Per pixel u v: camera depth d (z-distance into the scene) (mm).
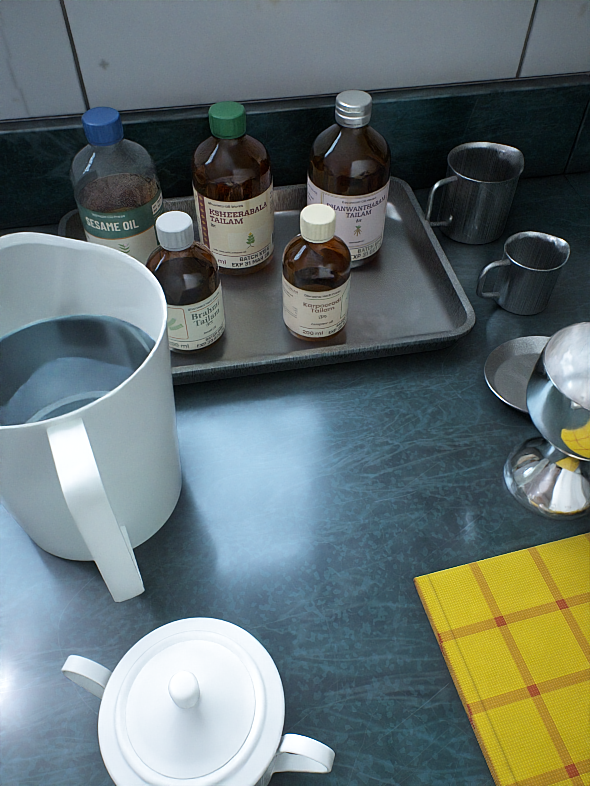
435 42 671
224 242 639
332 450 542
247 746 340
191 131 680
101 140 559
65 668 368
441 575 464
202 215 630
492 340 621
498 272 643
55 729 411
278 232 725
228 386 586
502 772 388
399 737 407
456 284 626
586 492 493
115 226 597
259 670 366
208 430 556
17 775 395
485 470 529
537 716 407
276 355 569
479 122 724
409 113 703
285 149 712
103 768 397
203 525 499
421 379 590
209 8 614
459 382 588
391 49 669
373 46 664
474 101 705
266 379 591
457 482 522
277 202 735
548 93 712
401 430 555
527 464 505
